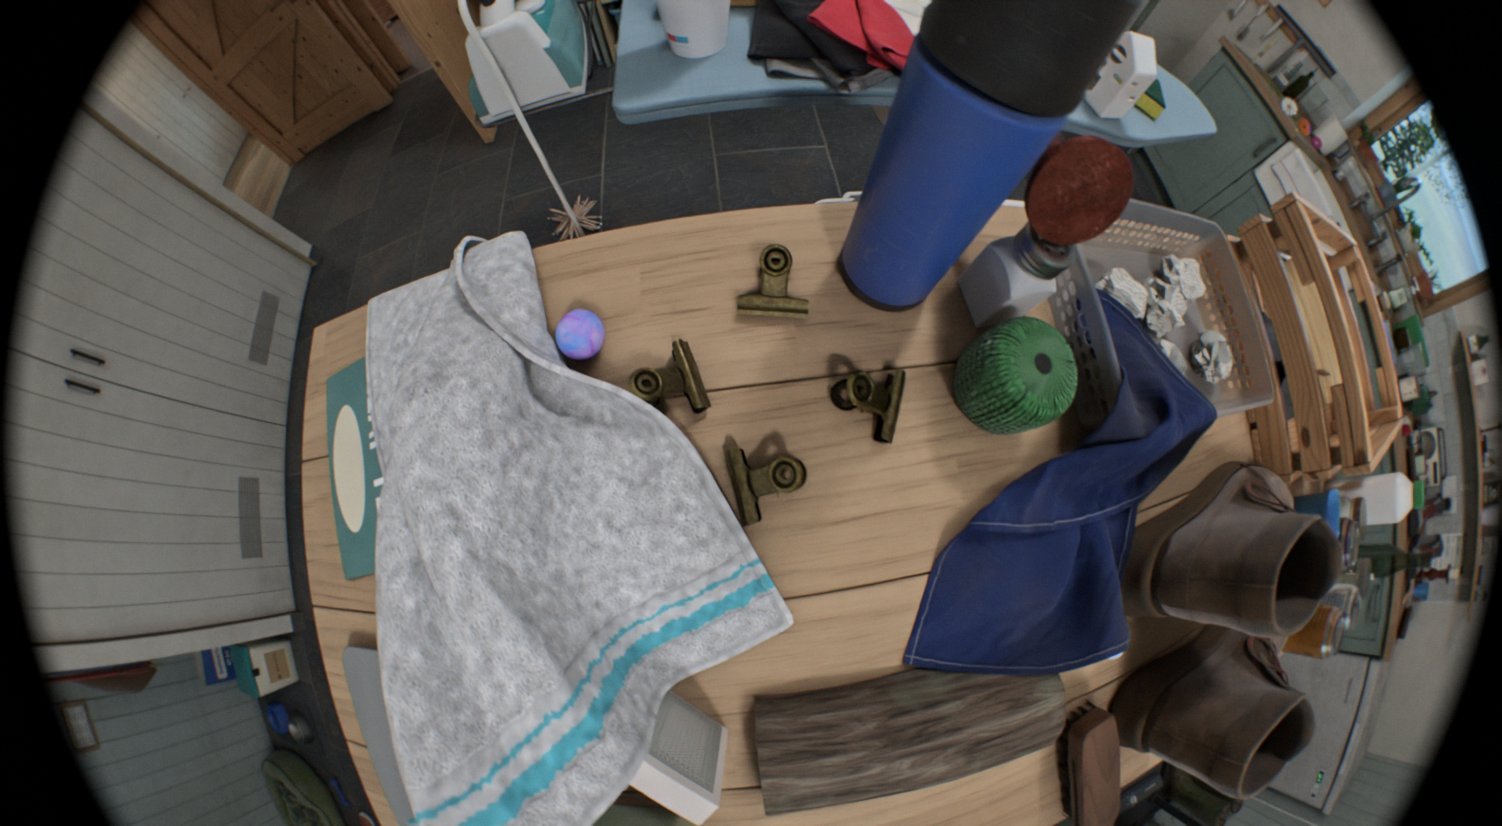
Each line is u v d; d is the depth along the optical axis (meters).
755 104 0.343
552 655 0.181
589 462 0.272
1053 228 0.206
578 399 0.295
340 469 0.287
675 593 0.274
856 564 0.285
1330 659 0.481
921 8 0.354
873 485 0.293
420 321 0.302
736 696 0.272
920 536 0.288
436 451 0.180
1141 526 0.277
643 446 0.288
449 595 0.162
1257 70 0.491
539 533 0.224
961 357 0.288
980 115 0.124
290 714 0.958
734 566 0.278
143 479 0.426
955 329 0.309
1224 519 0.209
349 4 0.855
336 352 0.309
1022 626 0.275
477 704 0.152
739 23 0.342
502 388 0.227
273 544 1.027
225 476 0.824
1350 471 0.151
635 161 1.324
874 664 0.275
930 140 0.151
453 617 0.162
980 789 0.256
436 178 1.340
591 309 0.311
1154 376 0.235
